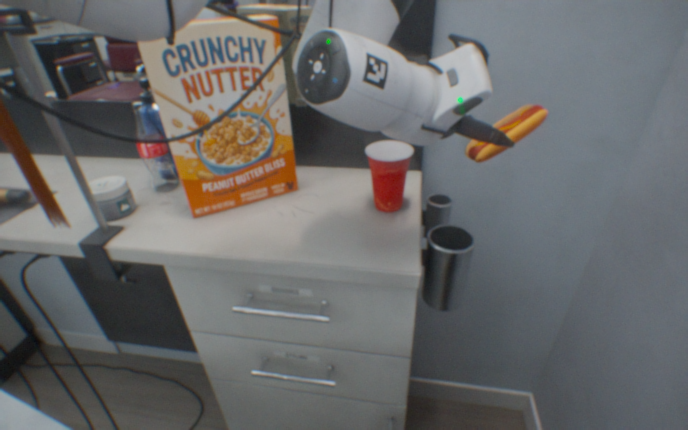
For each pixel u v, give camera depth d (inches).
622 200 29.50
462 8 25.23
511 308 39.17
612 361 29.41
